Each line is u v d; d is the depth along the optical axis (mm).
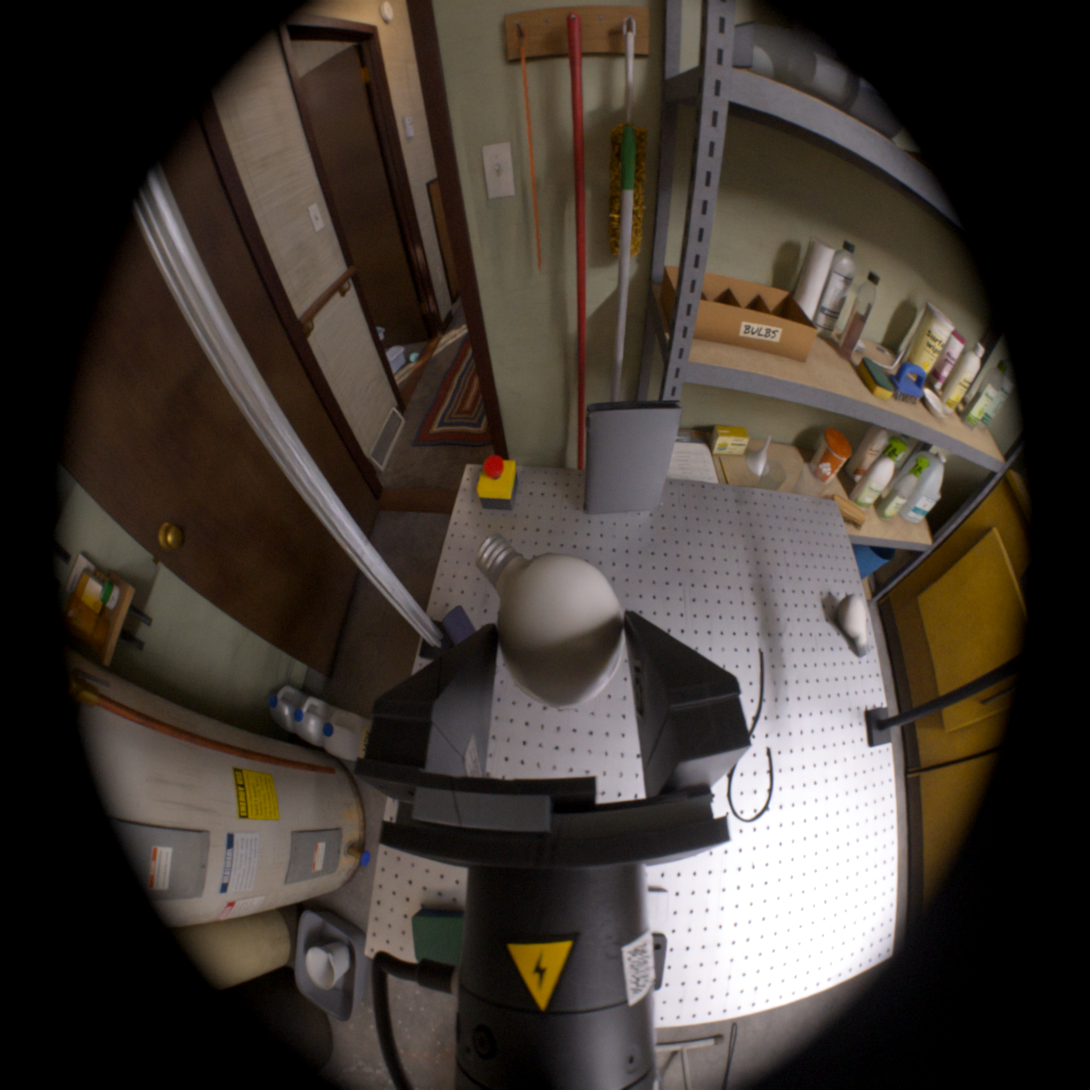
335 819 835
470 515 674
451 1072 510
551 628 164
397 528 1638
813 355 572
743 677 471
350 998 621
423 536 1598
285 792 676
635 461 543
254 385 173
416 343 2573
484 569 213
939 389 533
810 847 321
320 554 1228
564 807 87
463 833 76
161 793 300
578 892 64
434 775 82
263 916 606
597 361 955
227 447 737
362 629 1386
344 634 1379
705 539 599
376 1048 528
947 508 955
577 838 72
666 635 134
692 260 419
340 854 802
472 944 61
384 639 1357
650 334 845
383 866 377
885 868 255
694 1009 241
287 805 658
